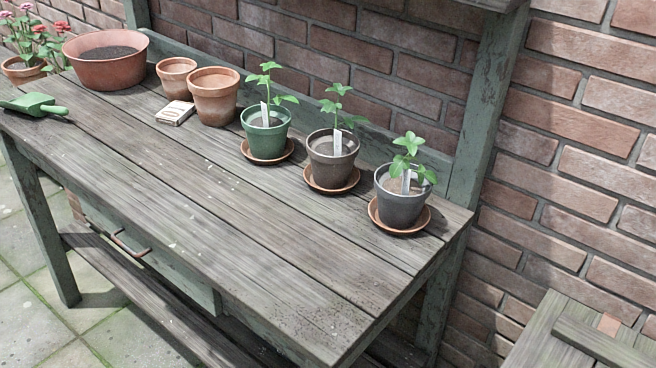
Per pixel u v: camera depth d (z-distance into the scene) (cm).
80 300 190.2
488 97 97.1
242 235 102.4
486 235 120.7
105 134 130.3
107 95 146.8
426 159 113.0
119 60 143.0
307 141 111.9
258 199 111.6
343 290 91.9
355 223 106.5
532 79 97.6
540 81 96.8
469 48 102.9
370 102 125.5
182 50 153.3
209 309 105.8
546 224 109.4
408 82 116.3
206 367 170.8
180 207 108.6
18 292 193.1
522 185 108.7
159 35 160.0
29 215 163.5
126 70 146.5
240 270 94.9
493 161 111.4
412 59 112.4
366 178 119.1
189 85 128.5
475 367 144.6
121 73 146.1
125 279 160.5
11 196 237.7
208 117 132.8
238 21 143.4
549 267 113.8
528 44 94.8
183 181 115.8
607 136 93.3
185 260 96.9
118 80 147.1
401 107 120.2
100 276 200.7
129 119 136.6
